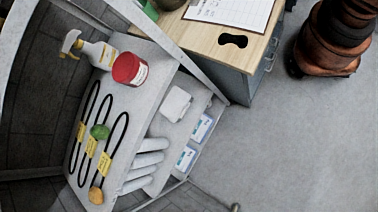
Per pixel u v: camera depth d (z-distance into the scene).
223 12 0.480
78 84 0.587
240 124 1.229
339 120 0.917
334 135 0.921
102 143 0.528
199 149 1.210
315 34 0.658
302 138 1.023
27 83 0.400
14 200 0.355
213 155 1.280
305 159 0.991
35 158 0.513
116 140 0.500
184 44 0.526
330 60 0.694
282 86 1.131
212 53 0.480
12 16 0.112
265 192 1.072
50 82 0.477
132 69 0.416
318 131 0.978
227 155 1.235
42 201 0.446
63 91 0.539
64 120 0.591
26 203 0.385
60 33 0.431
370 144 0.778
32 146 0.487
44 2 0.332
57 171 0.629
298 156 1.017
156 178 0.873
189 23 0.531
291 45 1.129
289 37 1.141
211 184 1.250
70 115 0.610
